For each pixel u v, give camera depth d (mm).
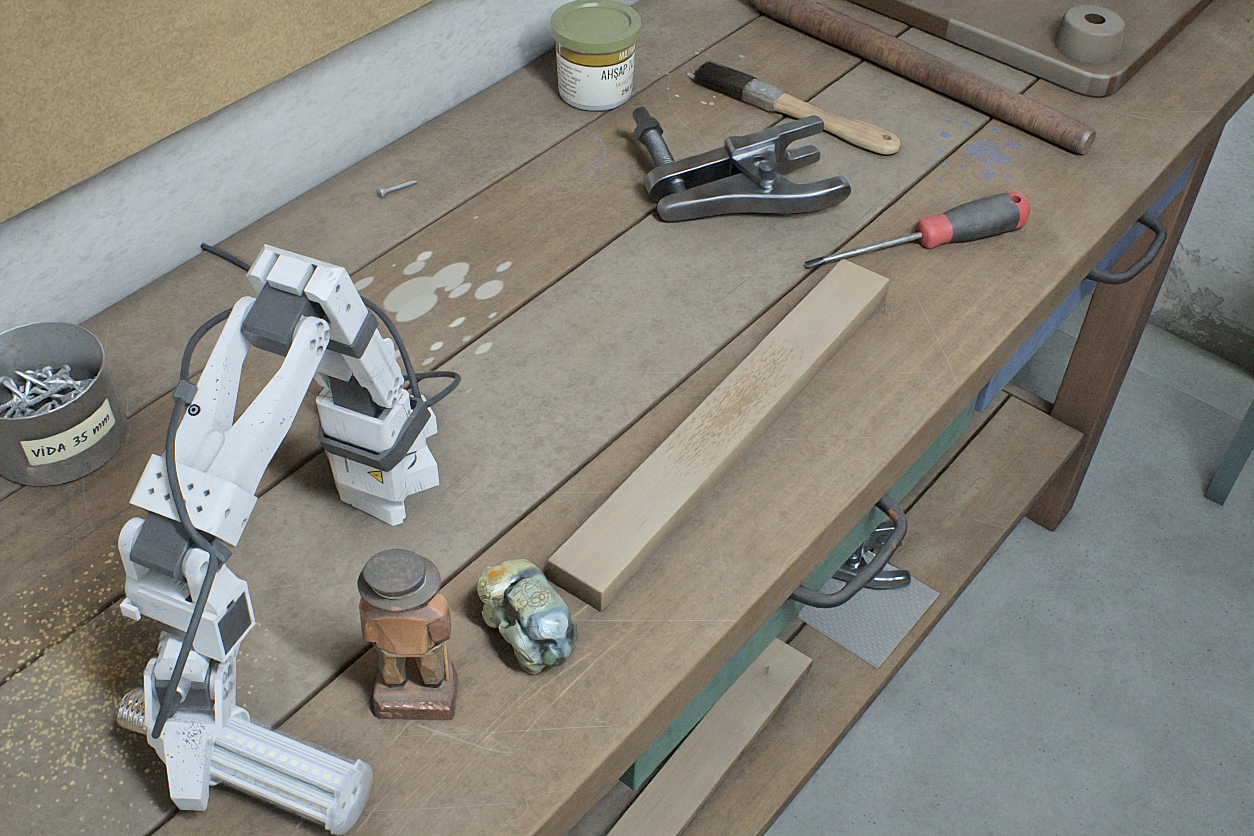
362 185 1196
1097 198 1214
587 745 803
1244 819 1716
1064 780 1751
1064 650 1898
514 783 784
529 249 1137
